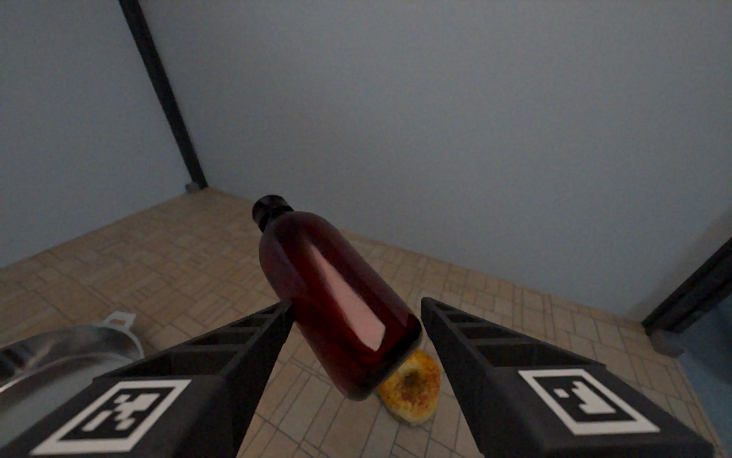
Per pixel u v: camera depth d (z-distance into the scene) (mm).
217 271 541
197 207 762
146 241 623
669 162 331
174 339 412
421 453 298
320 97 510
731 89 280
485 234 499
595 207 393
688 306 378
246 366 78
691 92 293
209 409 59
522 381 64
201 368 81
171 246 608
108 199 667
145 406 57
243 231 663
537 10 315
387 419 326
